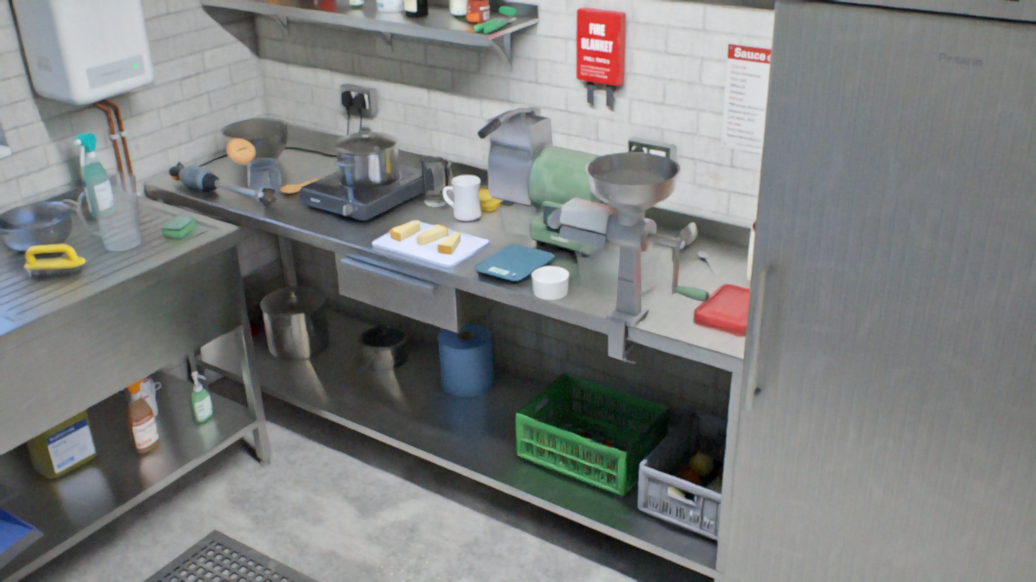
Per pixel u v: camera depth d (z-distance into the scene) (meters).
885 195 1.980
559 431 3.191
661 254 3.037
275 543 3.315
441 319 3.063
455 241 3.058
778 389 2.292
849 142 1.978
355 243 3.149
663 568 3.178
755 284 2.151
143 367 3.098
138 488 3.253
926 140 1.895
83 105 3.403
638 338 2.664
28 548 3.013
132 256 3.112
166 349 3.154
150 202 3.477
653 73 3.041
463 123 3.524
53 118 3.327
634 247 2.570
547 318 3.663
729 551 2.563
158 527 3.396
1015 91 1.778
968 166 1.871
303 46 3.809
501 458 3.354
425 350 3.975
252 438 3.832
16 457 3.412
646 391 3.539
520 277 2.880
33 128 3.279
